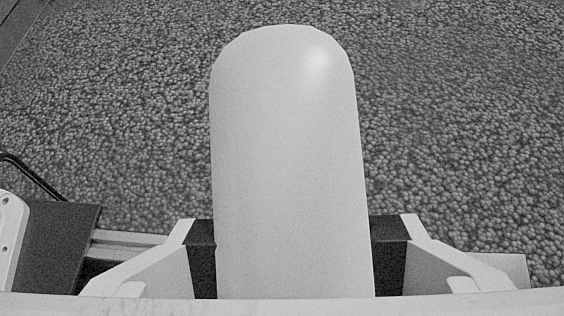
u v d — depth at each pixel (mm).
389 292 100
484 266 80
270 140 96
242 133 97
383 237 97
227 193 95
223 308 61
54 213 357
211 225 106
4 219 347
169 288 94
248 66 99
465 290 73
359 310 59
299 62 98
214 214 99
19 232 341
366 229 95
